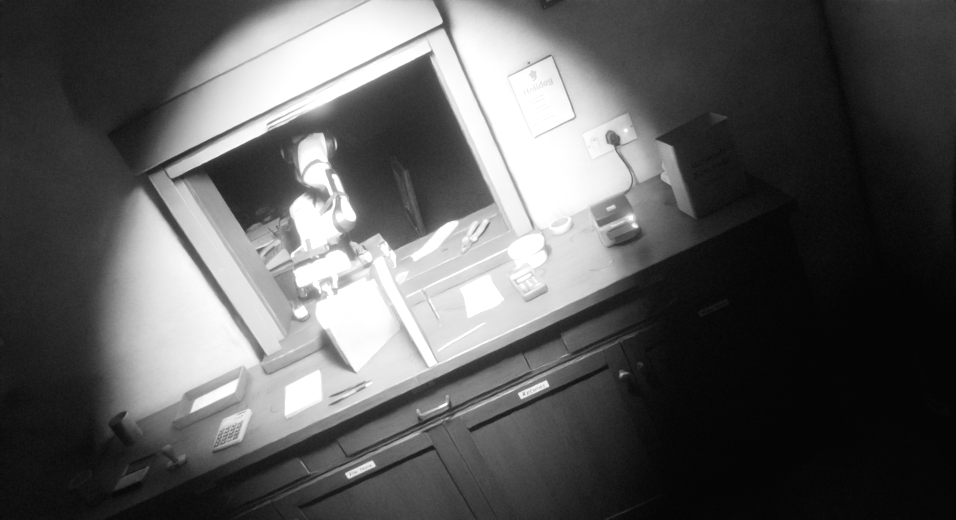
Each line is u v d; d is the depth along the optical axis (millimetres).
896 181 2366
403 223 6163
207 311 2473
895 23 2004
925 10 1865
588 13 2247
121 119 2203
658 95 2372
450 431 2127
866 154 2472
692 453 2274
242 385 2421
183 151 2094
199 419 2370
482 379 2090
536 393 2112
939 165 2104
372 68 2144
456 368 2036
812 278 2707
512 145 2378
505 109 2330
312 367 2351
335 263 2551
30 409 2534
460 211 5806
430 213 6082
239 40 2158
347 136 9278
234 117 2075
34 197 2259
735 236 1980
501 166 2311
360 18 2014
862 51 2218
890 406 2391
